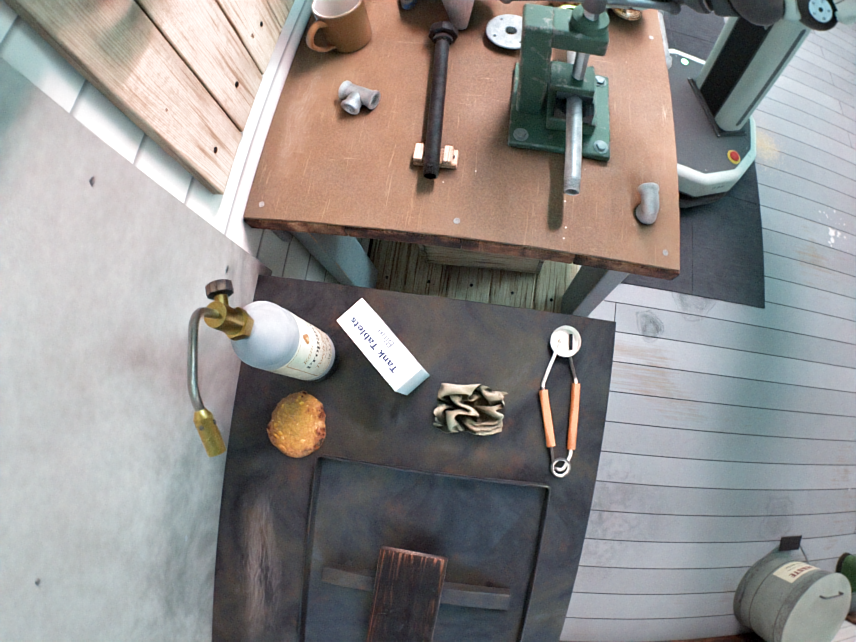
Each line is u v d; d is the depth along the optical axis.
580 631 1.319
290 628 0.671
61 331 0.373
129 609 0.469
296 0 0.717
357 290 0.753
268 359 0.531
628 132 0.667
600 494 1.397
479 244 0.672
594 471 0.667
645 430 1.414
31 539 0.324
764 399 1.373
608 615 1.317
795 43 0.809
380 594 0.618
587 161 0.665
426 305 0.737
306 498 0.707
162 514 0.558
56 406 0.371
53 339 0.363
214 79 0.532
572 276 1.305
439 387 0.714
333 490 0.702
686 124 1.310
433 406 0.711
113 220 0.426
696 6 0.401
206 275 0.624
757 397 1.378
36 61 0.278
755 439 1.355
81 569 0.392
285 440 0.715
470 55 0.718
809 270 1.420
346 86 0.701
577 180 0.591
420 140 0.699
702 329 1.443
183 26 0.440
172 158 0.520
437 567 0.617
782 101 1.542
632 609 1.310
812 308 1.396
